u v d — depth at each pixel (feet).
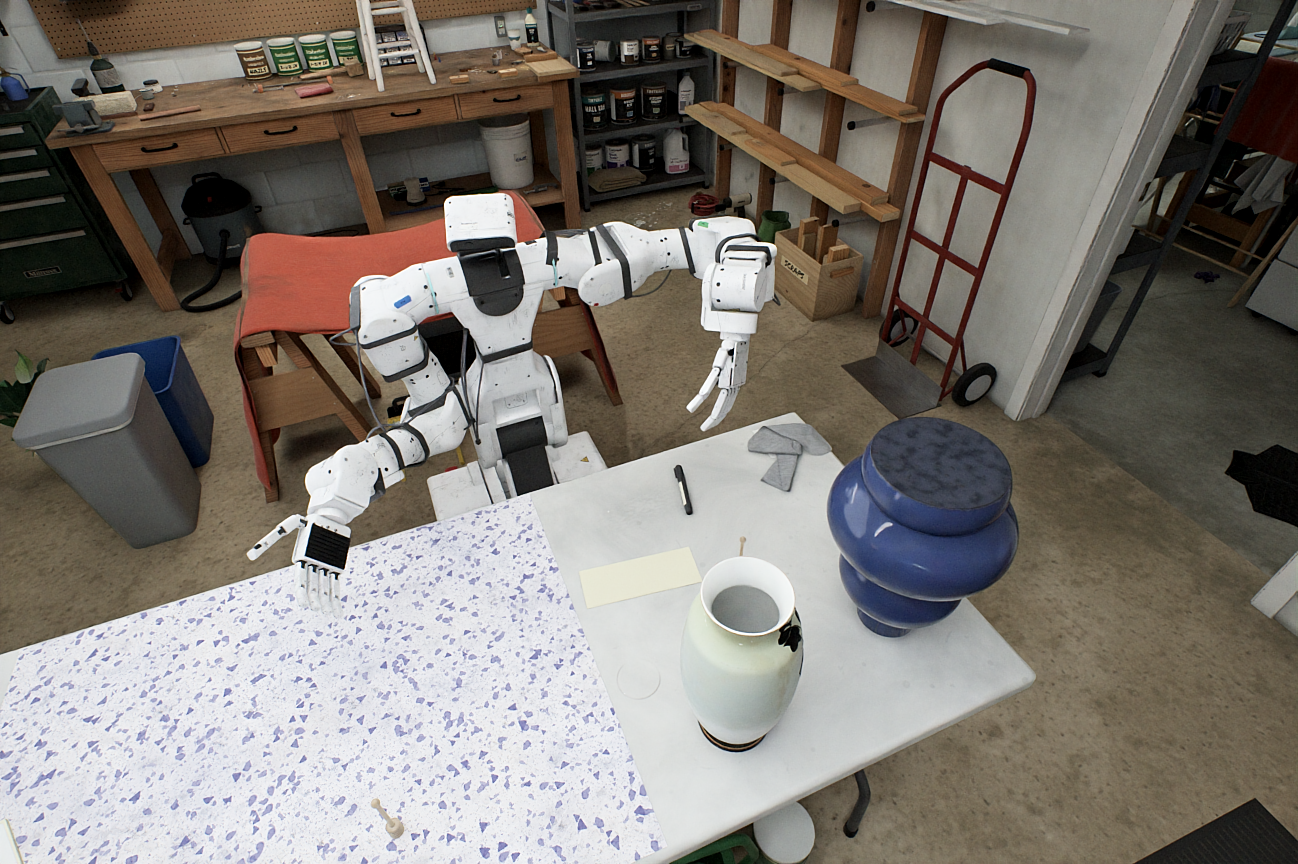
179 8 11.013
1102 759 5.681
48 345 10.947
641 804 3.250
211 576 7.366
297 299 7.253
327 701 3.685
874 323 10.785
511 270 4.353
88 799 3.335
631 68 12.905
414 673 3.796
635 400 9.472
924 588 3.115
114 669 3.864
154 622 4.094
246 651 3.929
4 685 3.814
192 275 12.630
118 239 11.809
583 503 4.741
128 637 4.020
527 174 13.587
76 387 6.914
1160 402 9.137
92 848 3.170
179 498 7.578
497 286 4.356
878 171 10.090
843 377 9.743
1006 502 3.045
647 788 3.309
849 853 5.209
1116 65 6.595
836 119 10.465
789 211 12.587
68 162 10.726
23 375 7.940
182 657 3.910
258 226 12.686
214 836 3.194
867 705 3.593
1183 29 5.967
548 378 5.128
